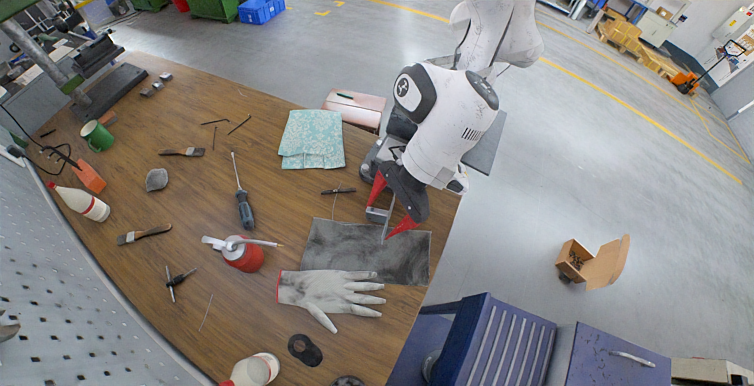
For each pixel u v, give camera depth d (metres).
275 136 0.719
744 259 1.441
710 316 1.180
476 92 0.301
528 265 1.409
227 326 0.460
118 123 0.726
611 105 2.426
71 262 0.341
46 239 0.325
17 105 0.629
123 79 0.810
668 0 3.548
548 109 2.197
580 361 0.398
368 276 0.523
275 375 0.401
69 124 0.718
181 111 0.761
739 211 1.771
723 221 1.674
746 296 1.244
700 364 0.615
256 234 0.570
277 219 0.593
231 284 0.506
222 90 0.819
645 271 1.388
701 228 1.611
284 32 2.578
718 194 1.876
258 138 0.713
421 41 2.601
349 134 0.737
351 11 2.920
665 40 4.163
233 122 0.741
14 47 0.840
